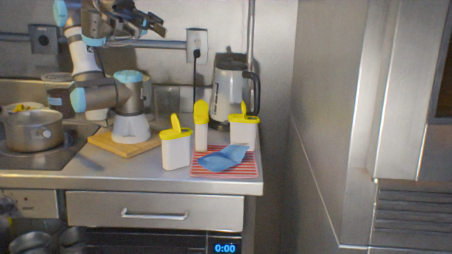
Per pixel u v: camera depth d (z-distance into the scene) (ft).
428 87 2.173
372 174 2.340
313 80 3.643
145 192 3.958
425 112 2.213
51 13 5.569
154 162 4.214
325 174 3.054
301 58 4.371
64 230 5.922
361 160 2.466
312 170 3.562
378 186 2.516
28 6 5.553
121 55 5.703
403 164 2.303
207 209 3.984
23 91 5.691
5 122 4.431
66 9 4.210
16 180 3.929
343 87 2.622
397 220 2.565
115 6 3.360
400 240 2.619
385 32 2.218
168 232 4.220
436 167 2.304
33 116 4.733
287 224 5.089
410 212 2.545
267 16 5.491
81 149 4.474
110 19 3.181
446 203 2.526
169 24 5.559
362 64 2.298
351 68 2.459
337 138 2.730
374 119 2.331
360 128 2.408
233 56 5.660
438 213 2.541
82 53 4.242
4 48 5.727
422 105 2.202
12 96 5.716
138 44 5.546
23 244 5.453
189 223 4.034
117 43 5.551
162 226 4.052
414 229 2.593
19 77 5.840
